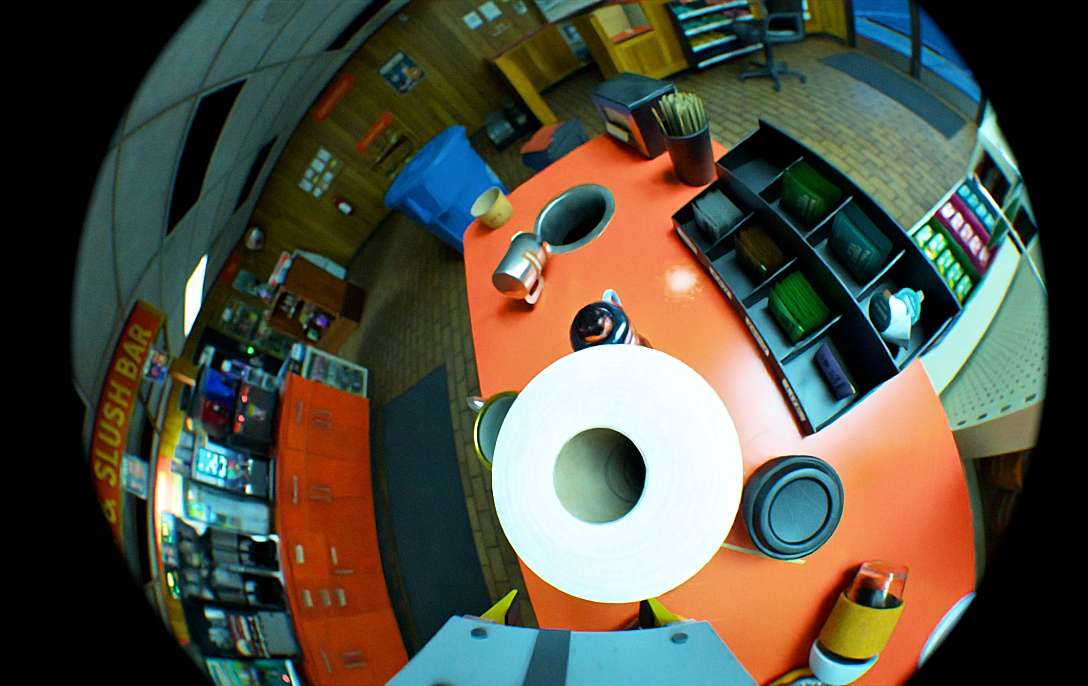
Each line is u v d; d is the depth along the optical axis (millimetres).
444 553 1375
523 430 150
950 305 99
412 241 3186
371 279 3550
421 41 2228
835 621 98
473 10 2071
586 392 140
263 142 1641
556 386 150
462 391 1771
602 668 51
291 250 3856
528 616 1012
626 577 96
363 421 2034
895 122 736
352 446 1826
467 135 3624
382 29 1865
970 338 189
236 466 969
